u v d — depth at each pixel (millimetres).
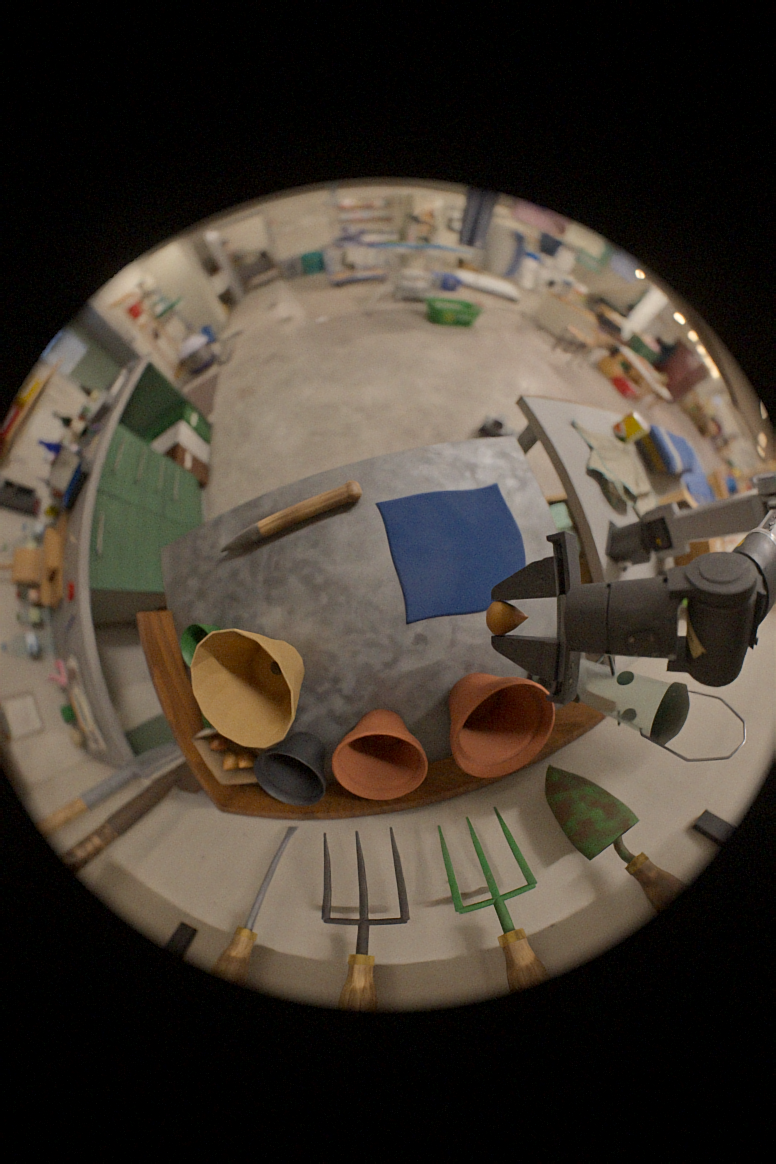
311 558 358
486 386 1264
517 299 1257
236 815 263
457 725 230
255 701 306
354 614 355
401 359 1271
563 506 1001
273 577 357
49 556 237
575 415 370
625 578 358
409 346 1278
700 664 53
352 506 360
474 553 358
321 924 69
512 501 361
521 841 145
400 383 1260
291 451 1242
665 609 76
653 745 148
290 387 1261
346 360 1270
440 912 81
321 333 1289
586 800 127
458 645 354
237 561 358
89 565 367
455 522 359
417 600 355
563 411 370
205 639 228
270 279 1341
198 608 355
